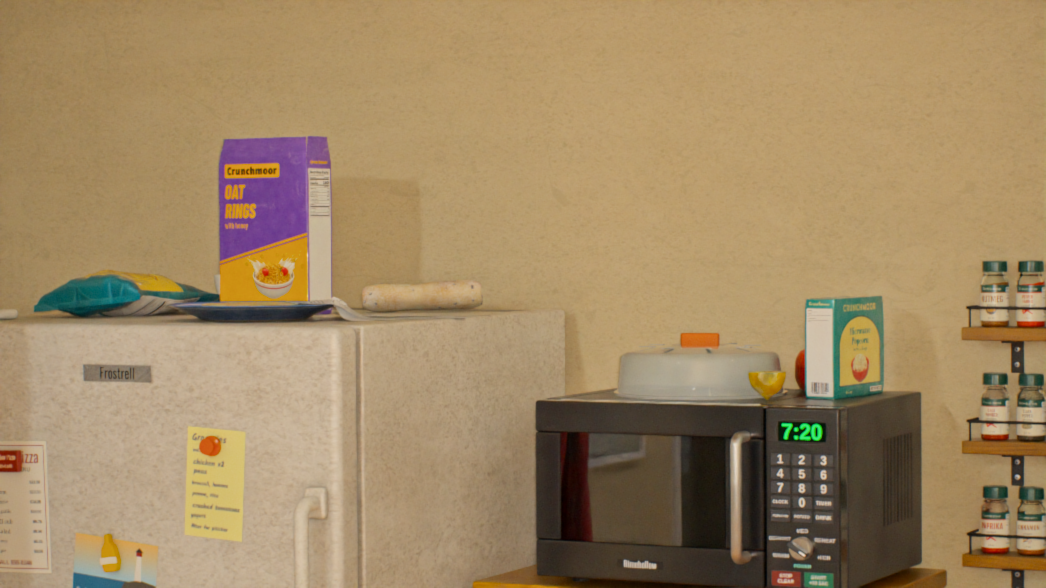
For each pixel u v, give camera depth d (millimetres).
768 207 4196
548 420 3891
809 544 3696
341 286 4562
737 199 4220
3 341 3939
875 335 3959
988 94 4025
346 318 3915
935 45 4062
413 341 3869
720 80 4227
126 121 4760
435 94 4467
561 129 4360
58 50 4825
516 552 4175
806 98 4161
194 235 4699
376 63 4518
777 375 3821
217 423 3768
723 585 3770
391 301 4260
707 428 3774
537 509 3903
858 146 4124
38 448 3915
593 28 4328
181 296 4218
